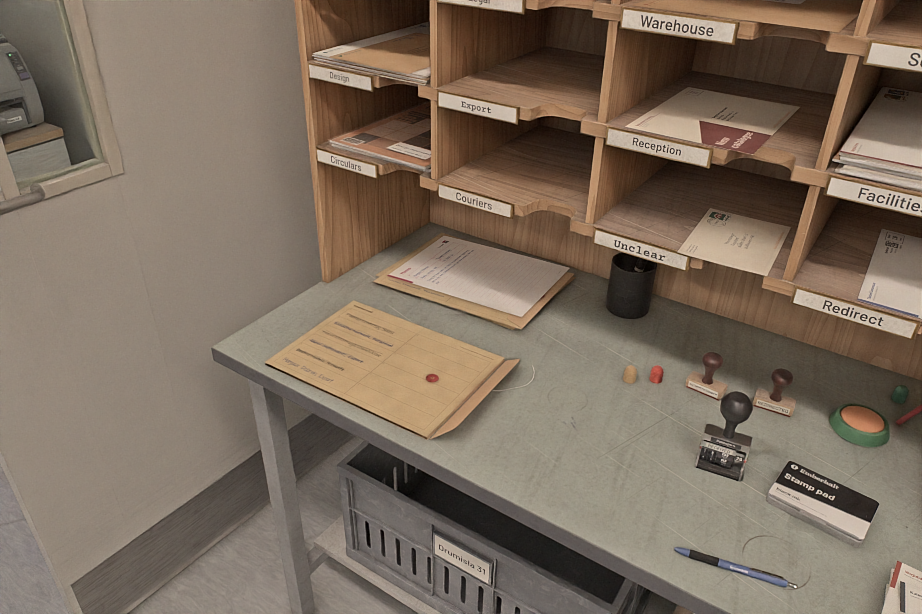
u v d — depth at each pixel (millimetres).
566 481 978
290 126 1561
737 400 940
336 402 1111
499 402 1115
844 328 1207
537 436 1052
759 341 1261
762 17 796
